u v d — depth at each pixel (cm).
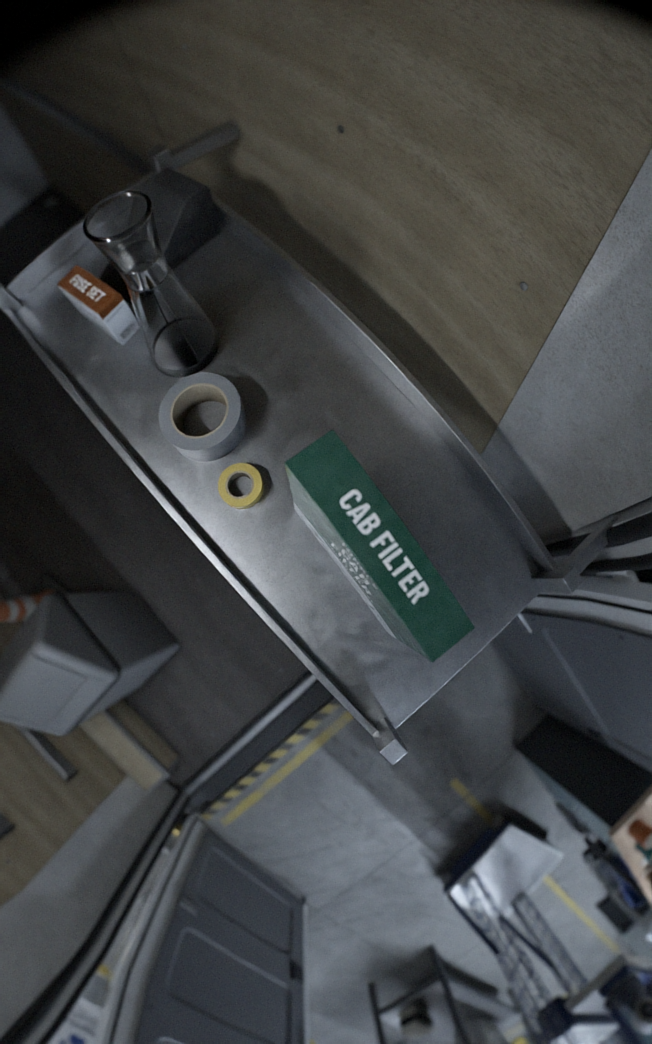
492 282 34.2
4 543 145.2
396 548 32.3
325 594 51.9
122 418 43.8
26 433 137.8
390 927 211.2
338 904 202.4
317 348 46.0
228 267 41.5
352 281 55.7
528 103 12.4
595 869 210.7
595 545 50.0
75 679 93.6
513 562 54.9
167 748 170.6
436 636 34.1
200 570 163.1
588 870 229.4
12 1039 39.4
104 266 38.1
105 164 62.3
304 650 52.8
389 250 41.5
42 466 142.6
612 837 112.6
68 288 32.0
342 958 211.7
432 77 13.8
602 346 29.8
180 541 159.7
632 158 11.8
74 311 38.9
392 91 16.9
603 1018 101.5
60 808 109.1
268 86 21.3
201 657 169.3
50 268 35.6
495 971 237.0
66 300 38.2
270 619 49.5
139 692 167.6
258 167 38.9
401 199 30.9
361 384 47.7
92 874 100.9
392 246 40.3
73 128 48.2
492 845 188.4
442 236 32.7
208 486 47.4
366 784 190.6
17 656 84.0
